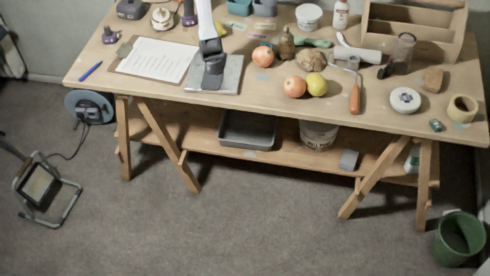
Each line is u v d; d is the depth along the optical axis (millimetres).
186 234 2217
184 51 1830
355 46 1826
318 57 1742
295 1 2036
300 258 2125
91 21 2393
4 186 2409
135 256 2152
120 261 2138
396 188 2333
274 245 2169
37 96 2813
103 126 2642
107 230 2238
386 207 2269
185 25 1921
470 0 1816
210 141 2170
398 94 1617
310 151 2118
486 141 1524
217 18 1958
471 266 2058
